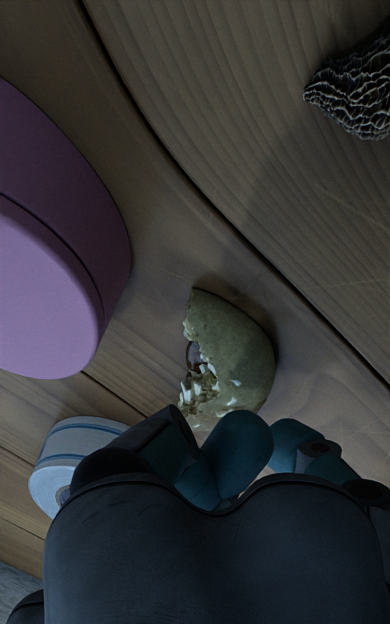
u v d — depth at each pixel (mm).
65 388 401
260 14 201
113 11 212
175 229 263
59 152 237
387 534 191
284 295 283
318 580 117
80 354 284
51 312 261
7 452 509
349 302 277
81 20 216
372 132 201
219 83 213
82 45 220
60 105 234
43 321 267
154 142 232
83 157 244
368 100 197
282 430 251
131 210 259
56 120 238
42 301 255
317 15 199
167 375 362
